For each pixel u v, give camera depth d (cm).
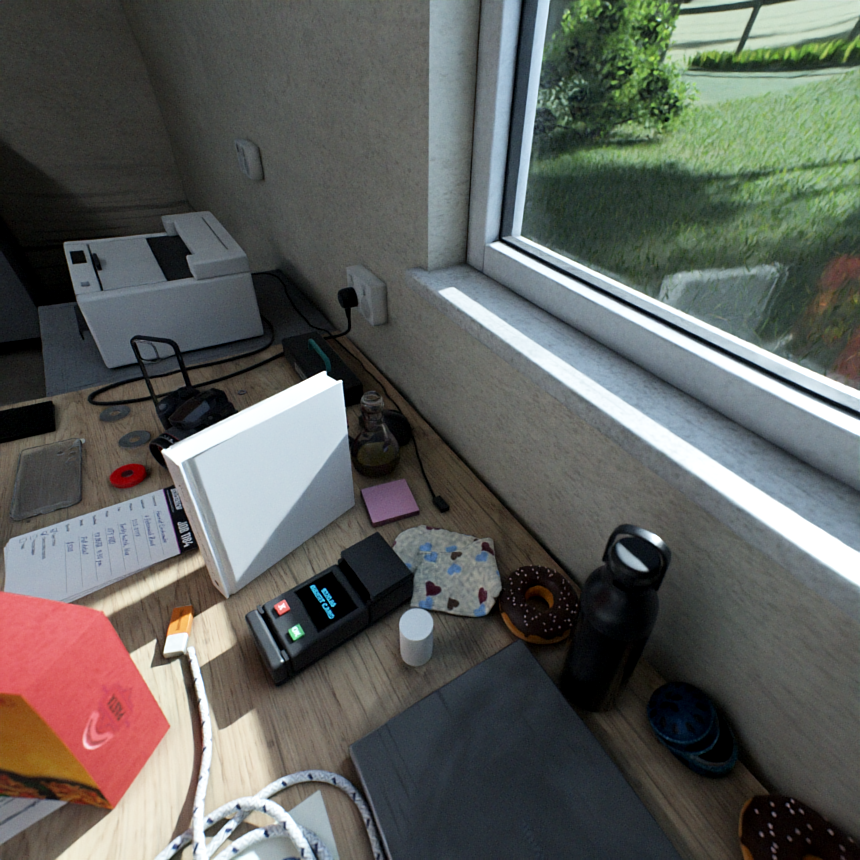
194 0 156.5
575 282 72.7
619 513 64.7
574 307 71.2
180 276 119.3
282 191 143.4
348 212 109.0
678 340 60.1
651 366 63.2
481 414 86.4
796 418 50.7
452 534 79.3
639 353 64.1
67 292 292.0
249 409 64.4
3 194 263.5
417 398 107.4
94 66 256.7
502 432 82.4
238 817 52.1
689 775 56.5
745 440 54.1
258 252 190.3
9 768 51.1
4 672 42.3
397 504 83.2
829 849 50.8
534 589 69.9
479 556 73.7
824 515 46.3
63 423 98.9
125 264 122.8
